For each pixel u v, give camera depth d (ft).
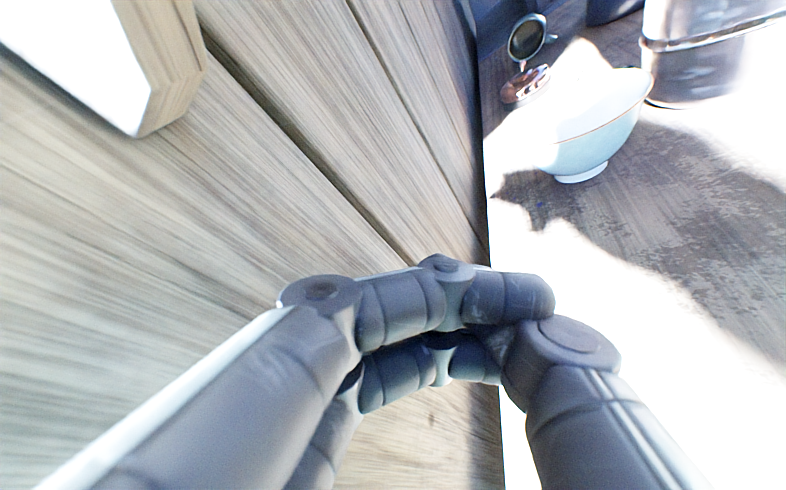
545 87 1.267
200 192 0.223
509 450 0.510
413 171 0.638
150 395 0.170
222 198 0.238
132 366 0.166
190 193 0.216
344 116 0.437
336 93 0.433
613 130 0.625
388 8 0.758
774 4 0.507
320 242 0.326
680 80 0.683
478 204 1.201
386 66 0.651
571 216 0.756
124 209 0.180
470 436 0.562
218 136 0.248
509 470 0.492
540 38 1.664
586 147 0.663
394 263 0.464
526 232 0.820
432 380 0.225
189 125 0.228
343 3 0.531
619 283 0.574
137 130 0.179
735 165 0.580
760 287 0.442
